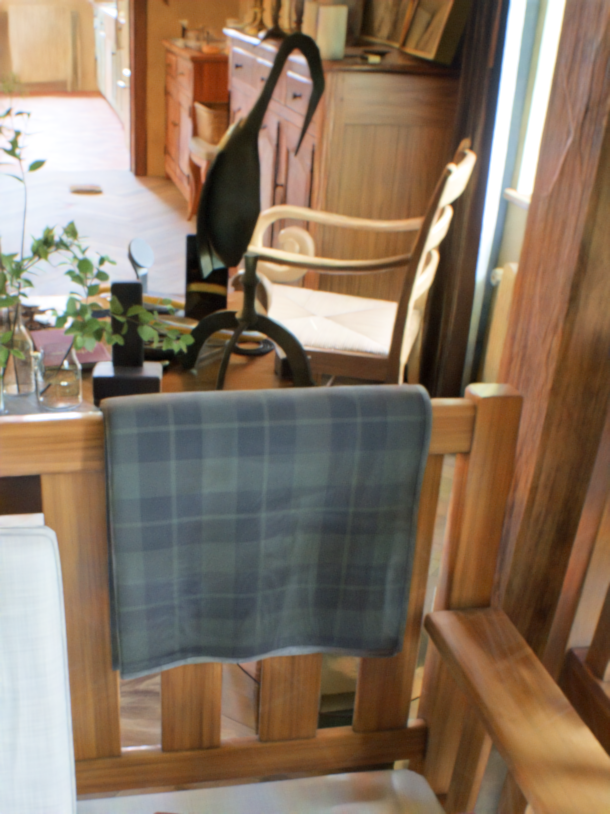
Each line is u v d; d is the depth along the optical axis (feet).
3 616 3.600
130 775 4.516
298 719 4.562
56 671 3.739
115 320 4.708
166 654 4.159
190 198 18.713
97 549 3.962
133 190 20.617
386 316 9.565
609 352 3.753
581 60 3.763
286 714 4.535
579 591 4.195
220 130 16.493
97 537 3.936
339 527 4.004
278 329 4.939
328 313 9.637
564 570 4.850
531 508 4.603
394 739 4.701
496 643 4.143
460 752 4.537
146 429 3.650
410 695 4.615
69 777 3.911
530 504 4.596
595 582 4.170
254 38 11.975
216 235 4.761
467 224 9.432
